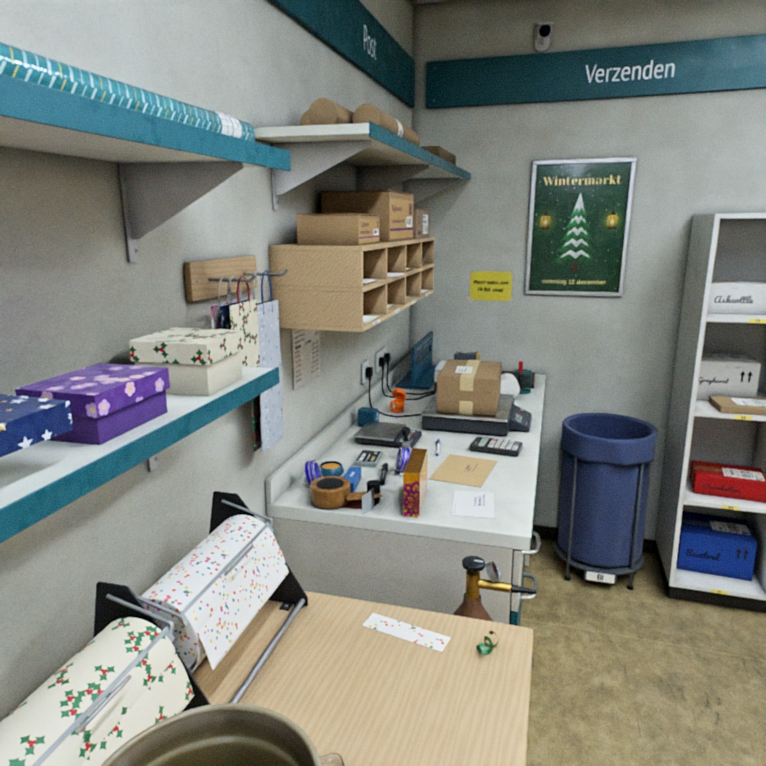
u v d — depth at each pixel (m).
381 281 1.815
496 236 3.170
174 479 1.328
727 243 2.899
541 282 3.158
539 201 3.073
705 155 2.854
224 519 1.333
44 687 0.830
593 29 2.855
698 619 2.786
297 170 1.662
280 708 1.059
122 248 1.125
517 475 1.961
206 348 1.031
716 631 2.708
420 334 3.393
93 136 0.760
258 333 1.439
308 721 1.032
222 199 1.443
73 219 1.011
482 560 1.454
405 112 3.009
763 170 2.811
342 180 2.214
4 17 0.875
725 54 2.734
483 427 2.316
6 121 0.655
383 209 1.921
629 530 2.945
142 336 1.194
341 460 2.083
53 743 0.755
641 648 2.596
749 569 2.888
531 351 3.257
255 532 1.244
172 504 1.327
